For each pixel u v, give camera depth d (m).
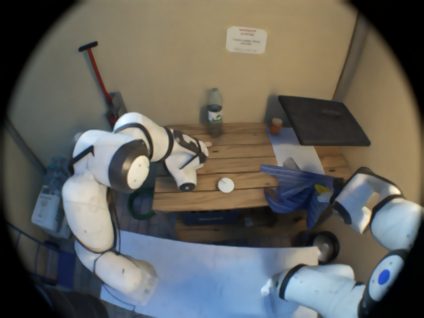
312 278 0.361
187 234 1.419
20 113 0.926
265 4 0.644
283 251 0.786
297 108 0.874
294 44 0.819
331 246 1.053
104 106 1.082
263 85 1.053
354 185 0.461
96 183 0.336
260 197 0.922
